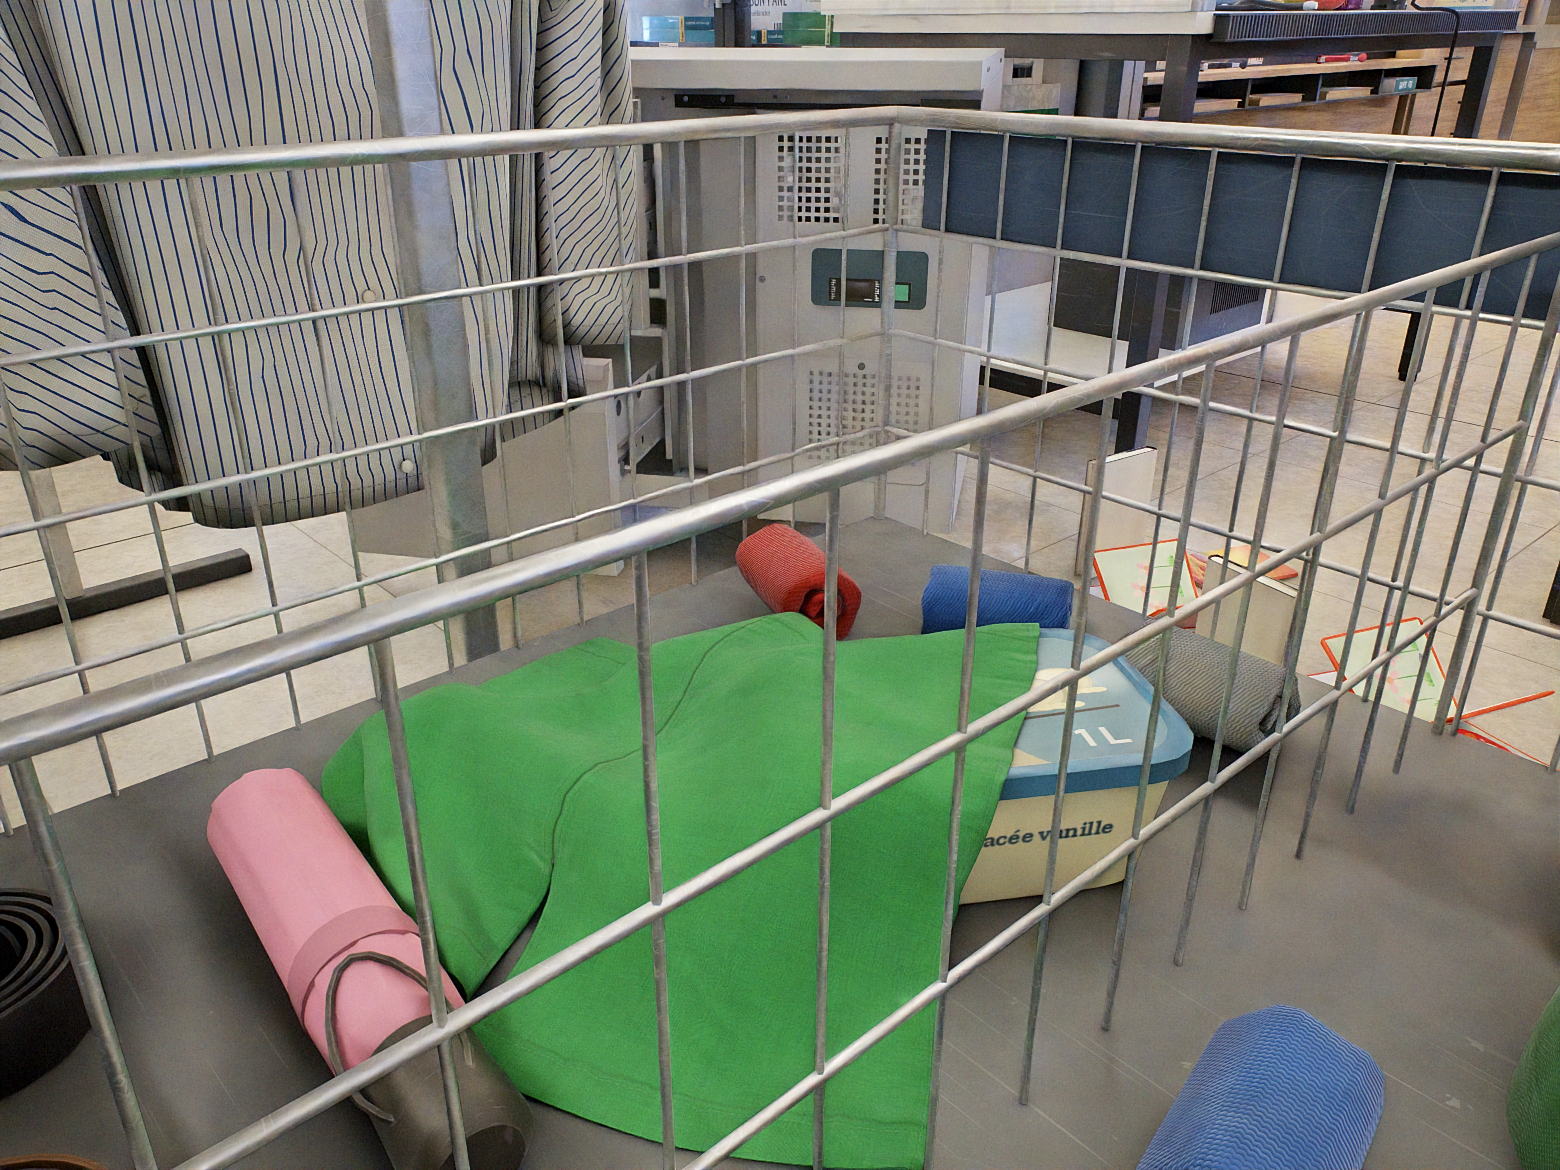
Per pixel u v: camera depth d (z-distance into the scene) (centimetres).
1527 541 227.8
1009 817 50.9
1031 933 52.1
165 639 60.5
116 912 53.5
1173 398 73.1
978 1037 46.8
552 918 50.7
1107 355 262.1
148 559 221.0
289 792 53.5
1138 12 210.4
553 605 203.4
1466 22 267.5
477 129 84.2
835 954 47.5
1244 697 61.1
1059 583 71.7
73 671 58.0
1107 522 209.7
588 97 89.5
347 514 65.0
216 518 81.5
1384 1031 47.2
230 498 81.2
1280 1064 38.7
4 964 48.1
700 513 23.6
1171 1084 44.8
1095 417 299.3
